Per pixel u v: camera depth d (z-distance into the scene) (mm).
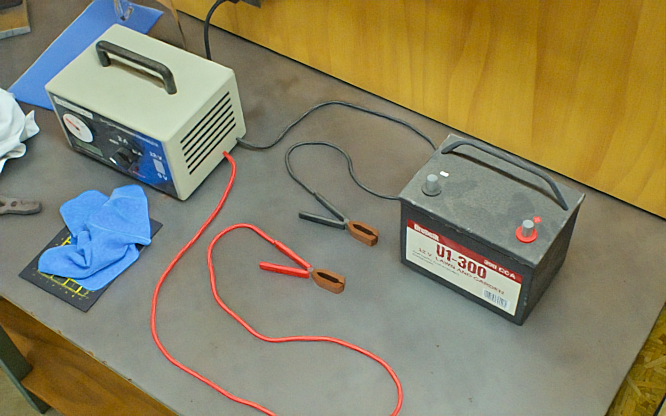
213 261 1255
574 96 1184
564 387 1098
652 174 1200
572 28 1105
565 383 1101
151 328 1185
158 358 1161
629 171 1222
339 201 1310
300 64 1507
